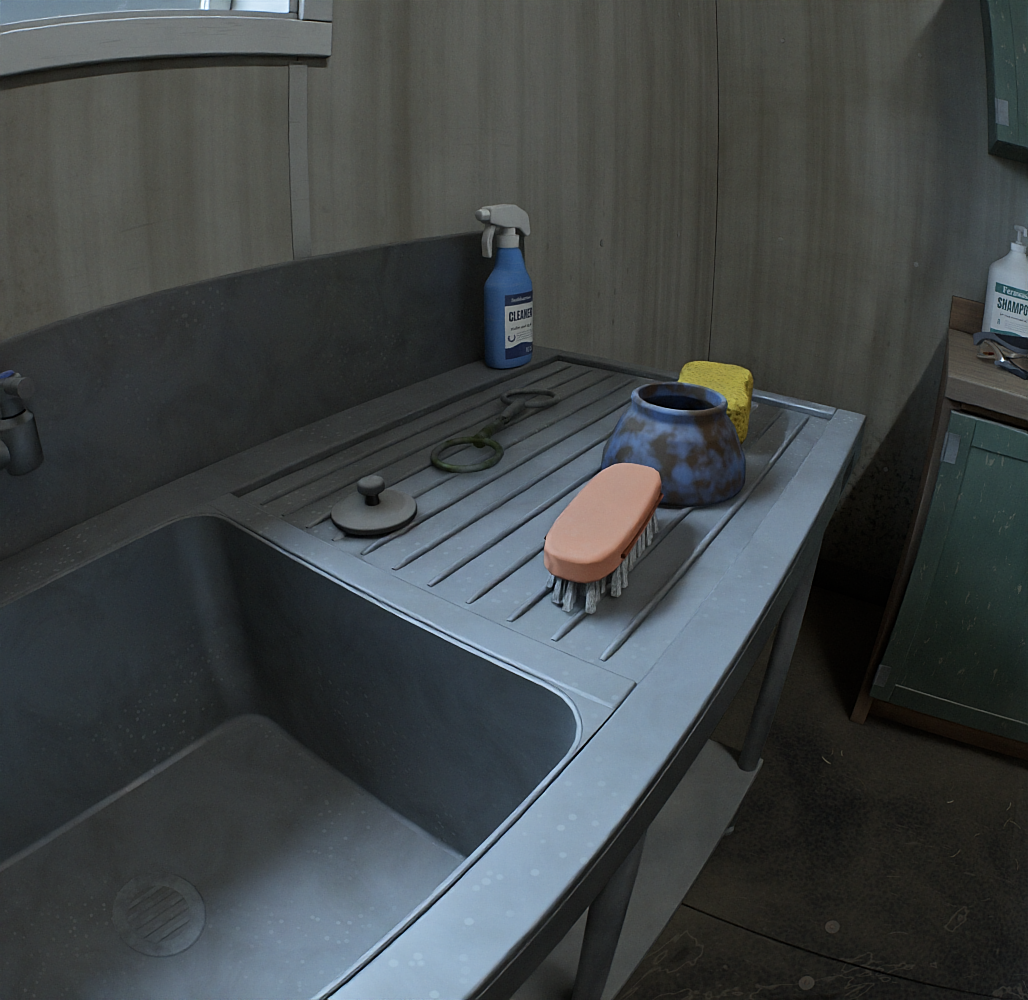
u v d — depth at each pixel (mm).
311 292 762
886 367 1673
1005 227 1314
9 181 432
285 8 616
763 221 1741
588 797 321
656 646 449
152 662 584
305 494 659
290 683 618
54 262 503
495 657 429
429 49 812
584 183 1218
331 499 649
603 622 475
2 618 440
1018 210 1271
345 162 767
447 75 856
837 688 1580
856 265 1625
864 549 1888
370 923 464
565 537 481
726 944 958
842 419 829
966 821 1103
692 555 547
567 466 717
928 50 1242
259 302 705
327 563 526
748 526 597
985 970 740
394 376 917
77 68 444
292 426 792
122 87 495
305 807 578
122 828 514
